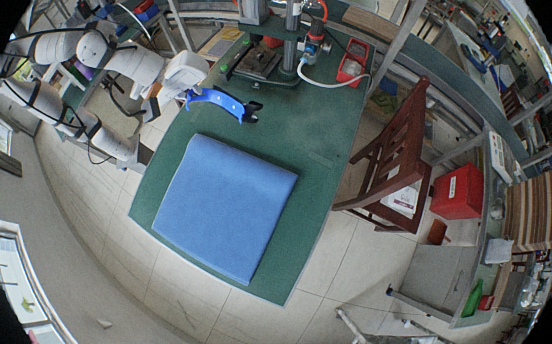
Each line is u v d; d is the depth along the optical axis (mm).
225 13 894
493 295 364
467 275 524
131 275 1103
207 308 1080
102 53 191
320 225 530
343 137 600
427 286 786
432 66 739
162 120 1452
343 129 608
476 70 818
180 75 345
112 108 997
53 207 1025
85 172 1320
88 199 1249
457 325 381
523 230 308
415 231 804
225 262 492
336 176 567
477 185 845
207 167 559
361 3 884
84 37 140
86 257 978
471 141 799
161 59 312
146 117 324
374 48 734
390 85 1284
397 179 482
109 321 595
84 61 173
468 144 829
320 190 556
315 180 564
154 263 1150
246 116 468
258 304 1104
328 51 441
